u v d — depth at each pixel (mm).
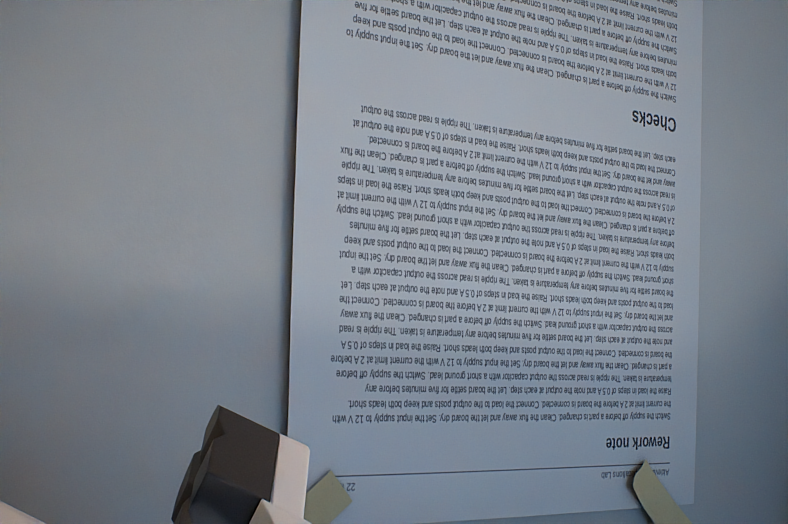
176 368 440
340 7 474
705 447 592
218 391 449
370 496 478
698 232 584
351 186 476
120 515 427
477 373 508
